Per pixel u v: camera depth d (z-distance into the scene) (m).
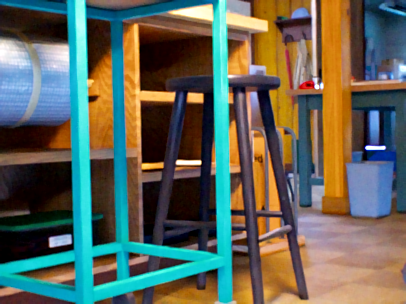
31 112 1.835
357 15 7.126
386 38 10.948
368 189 3.575
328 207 3.856
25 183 2.373
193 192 2.654
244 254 2.636
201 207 2.031
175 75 2.689
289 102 7.816
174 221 1.780
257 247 1.666
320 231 3.211
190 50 2.635
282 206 1.911
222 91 1.551
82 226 1.234
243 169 1.695
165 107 2.730
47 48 1.865
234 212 1.990
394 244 2.814
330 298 1.948
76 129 1.231
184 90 1.802
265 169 2.686
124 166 1.794
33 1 1.570
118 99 1.777
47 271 1.847
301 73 7.530
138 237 2.030
